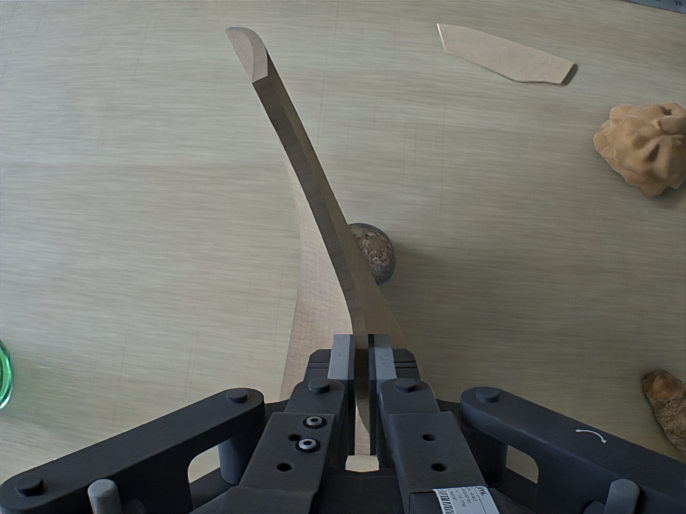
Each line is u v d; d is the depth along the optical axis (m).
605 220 0.367
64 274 0.368
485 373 0.343
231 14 0.420
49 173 0.389
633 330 0.346
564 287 0.356
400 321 0.353
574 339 0.346
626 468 0.075
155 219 0.376
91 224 0.377
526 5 0.416
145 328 0.357
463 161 0.381
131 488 0.082
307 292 0.354
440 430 0.084
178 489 0.090
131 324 0.357
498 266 0.361
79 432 0.339
